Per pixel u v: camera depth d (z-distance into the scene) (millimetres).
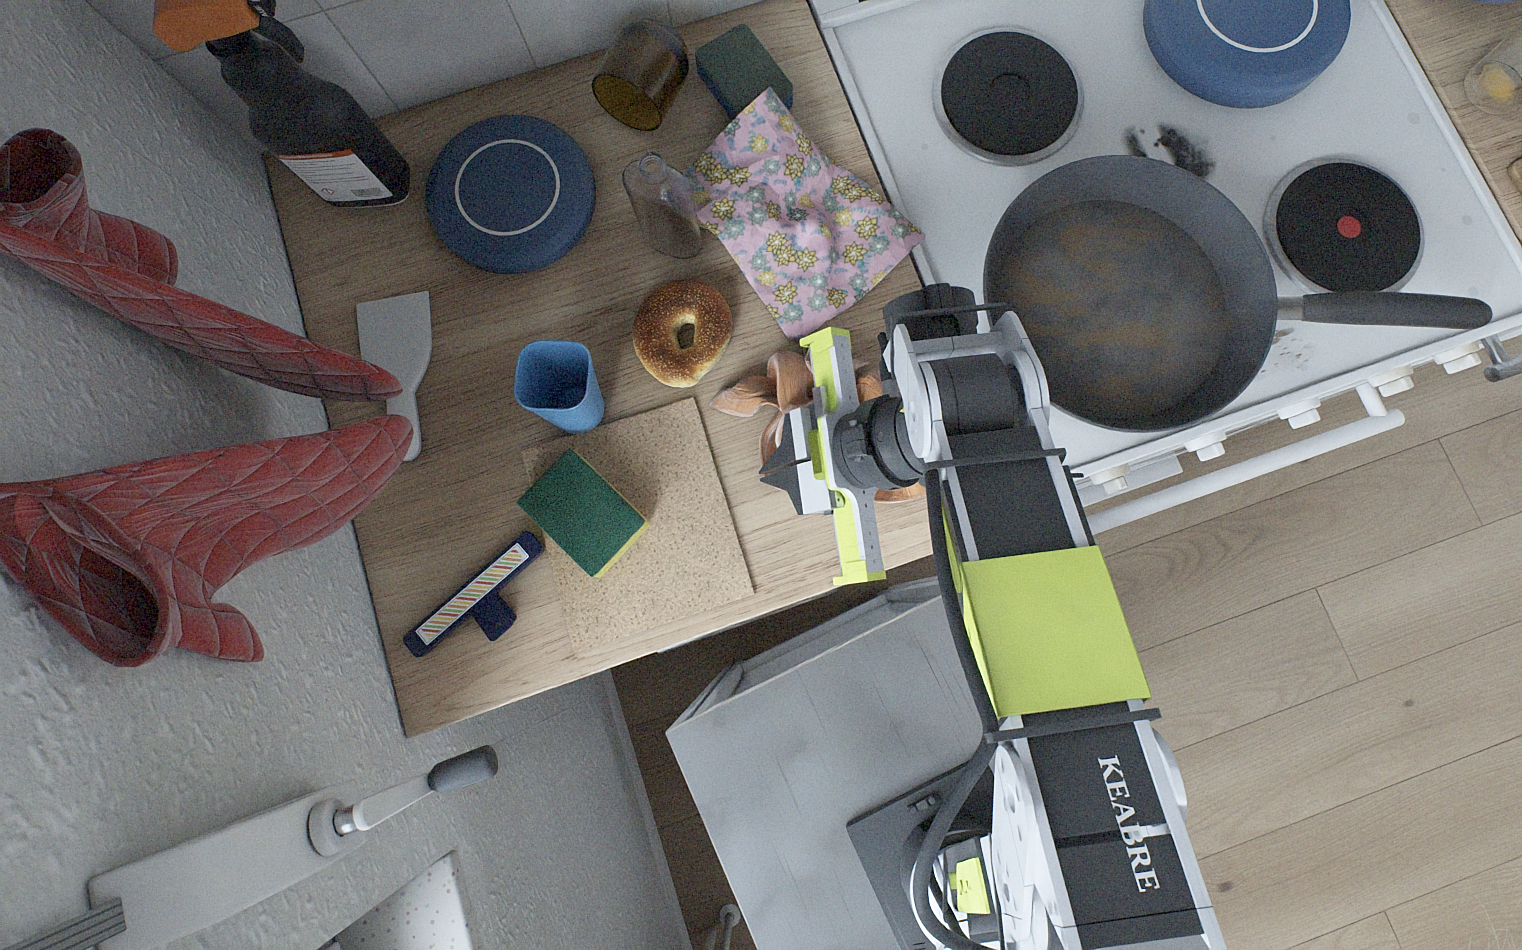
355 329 829
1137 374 812
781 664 1502
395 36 781
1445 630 1657
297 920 540
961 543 414
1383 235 845
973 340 510
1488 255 853
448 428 809
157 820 457
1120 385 810
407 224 851
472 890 789
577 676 764
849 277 832
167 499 480
